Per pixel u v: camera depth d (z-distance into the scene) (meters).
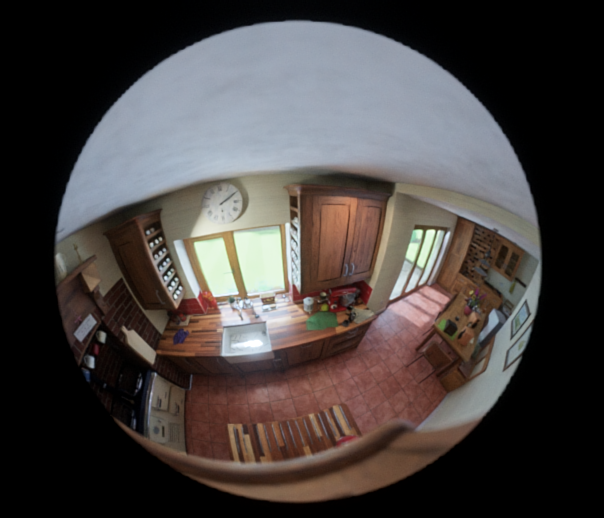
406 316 2.450
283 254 1.752
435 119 0.075
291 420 0.631
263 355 1.307
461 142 0.082
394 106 0.097
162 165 0.262
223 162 0.488
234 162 0.531
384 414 0.911
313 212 1.050
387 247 1.338
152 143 0.122
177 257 1.190
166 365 0.984
